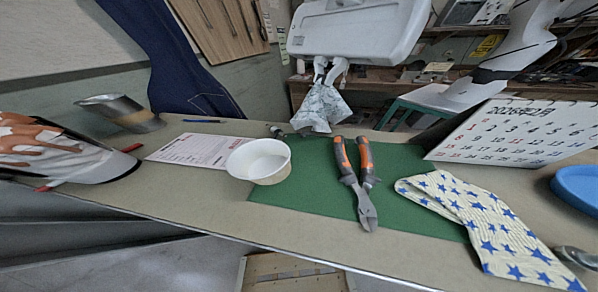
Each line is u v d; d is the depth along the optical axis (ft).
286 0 3.205
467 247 0.439
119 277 2.256
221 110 1.735
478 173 0.661
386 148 0.810
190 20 1.344
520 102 0.455
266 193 0.601
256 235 0.481
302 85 3.880
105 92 0.963
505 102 0.461
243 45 2.099
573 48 3.056
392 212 0.525
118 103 0.831
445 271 0.397
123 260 2.428
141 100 1.149
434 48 3.793
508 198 0.561
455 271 0.397
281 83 3.870
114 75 0.986
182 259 2.417
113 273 2.296
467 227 0.448
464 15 2.691
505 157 0.641
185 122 1.129
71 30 0.801
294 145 0.854
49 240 0.813
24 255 0.749
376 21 0.441
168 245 2.586
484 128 0.543
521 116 0.489
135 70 1.082
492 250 0.412
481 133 0.562
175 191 0.626
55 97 0.795
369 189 0.567
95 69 0.905
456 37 3.514
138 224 1.219
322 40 0.577
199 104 1.487
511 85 2.930
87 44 0.859
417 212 0.522
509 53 1.257
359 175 0.663
